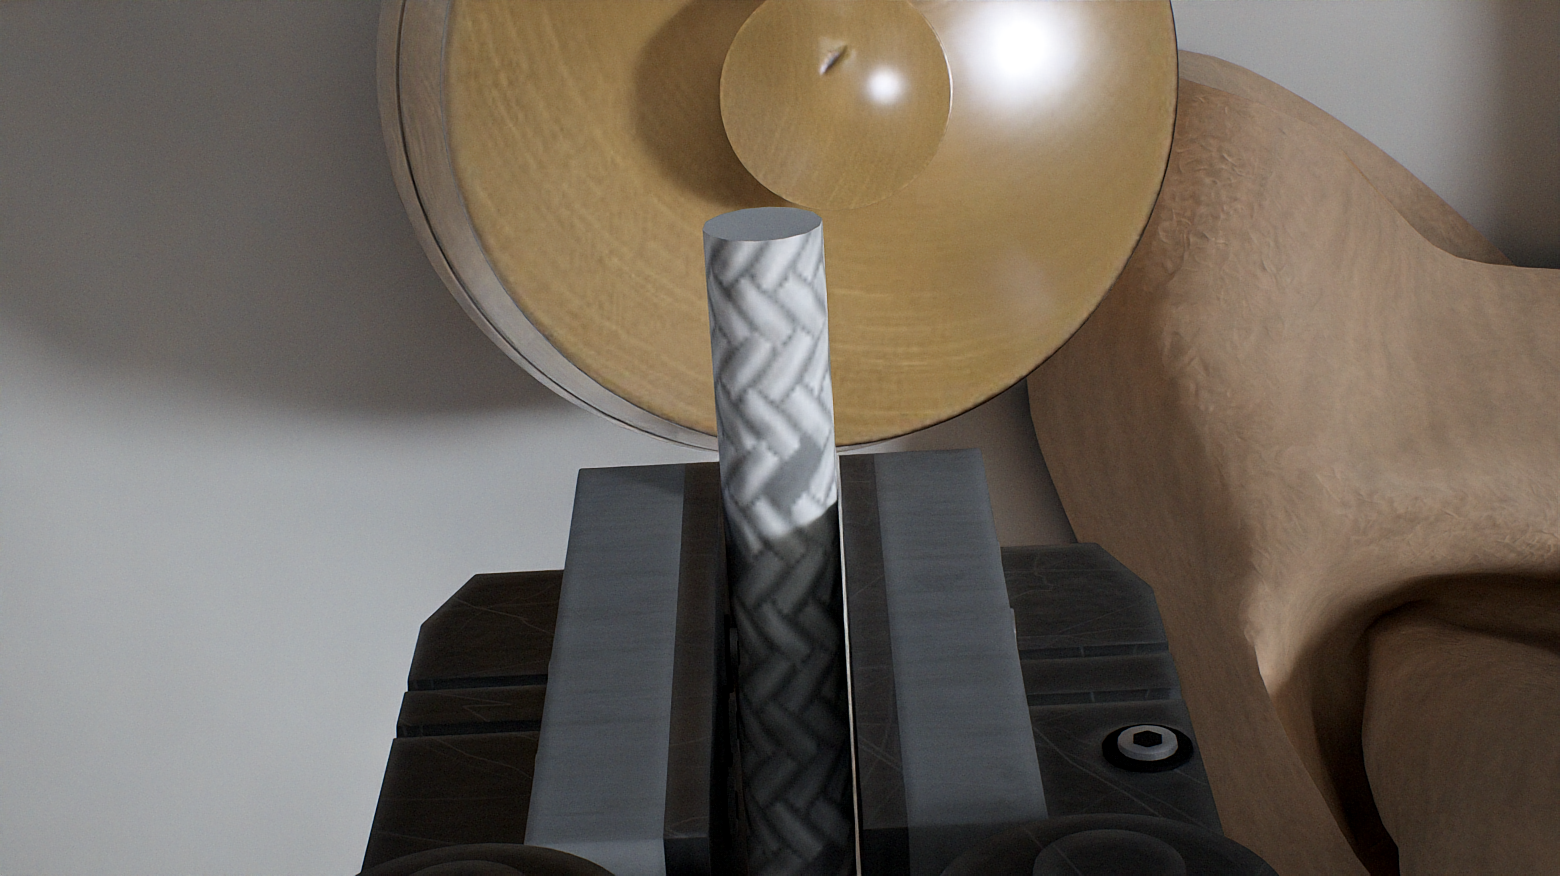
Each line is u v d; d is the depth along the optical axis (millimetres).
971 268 206
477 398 279
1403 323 263
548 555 282
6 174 271
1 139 270
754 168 195
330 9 272
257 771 283
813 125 193
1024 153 205
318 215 275
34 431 275
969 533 123
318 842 285
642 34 200
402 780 114
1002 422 285
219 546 279
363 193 275
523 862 98
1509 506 251
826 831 132
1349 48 282
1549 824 224
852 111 192
